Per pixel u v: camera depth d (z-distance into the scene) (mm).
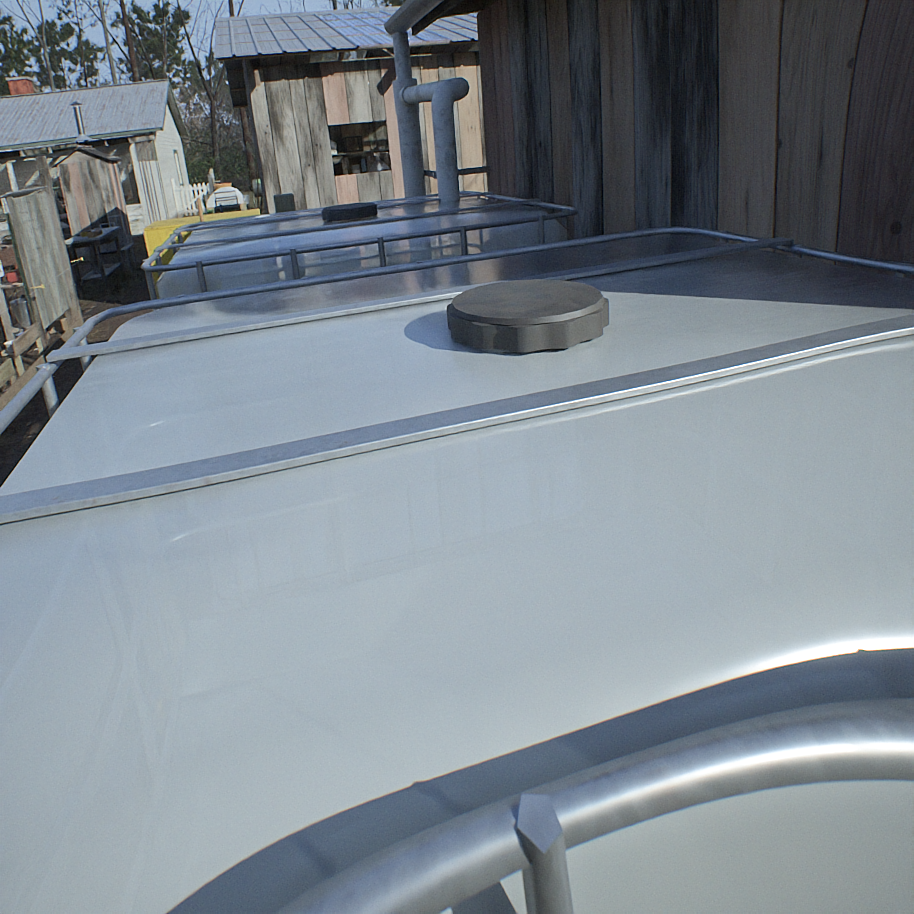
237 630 307
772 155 1303
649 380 525
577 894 241
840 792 268
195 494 439
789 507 354
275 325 833
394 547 360
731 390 512
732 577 306
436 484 420
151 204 15300
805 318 661
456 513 386
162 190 17439
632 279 896
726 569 312
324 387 608
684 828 253
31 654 303
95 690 277
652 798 215
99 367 747
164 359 751
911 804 272
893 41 1039
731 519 351
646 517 363
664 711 269
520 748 256
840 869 265
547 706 265
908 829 269
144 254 12591
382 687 266
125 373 715
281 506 413
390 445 471
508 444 463
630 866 246
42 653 302
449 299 888
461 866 201
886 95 1052
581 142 2081
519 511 382
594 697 268
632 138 1802
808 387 500
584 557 335
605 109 1914
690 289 816
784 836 259
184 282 1482
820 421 445
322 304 937
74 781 243
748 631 288
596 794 212
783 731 231
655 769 218
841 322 638
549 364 607
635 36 1703
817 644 290
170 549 378
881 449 402
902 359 534
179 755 243
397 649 287
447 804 245
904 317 604
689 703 271
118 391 659
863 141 1097
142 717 261
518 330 625
